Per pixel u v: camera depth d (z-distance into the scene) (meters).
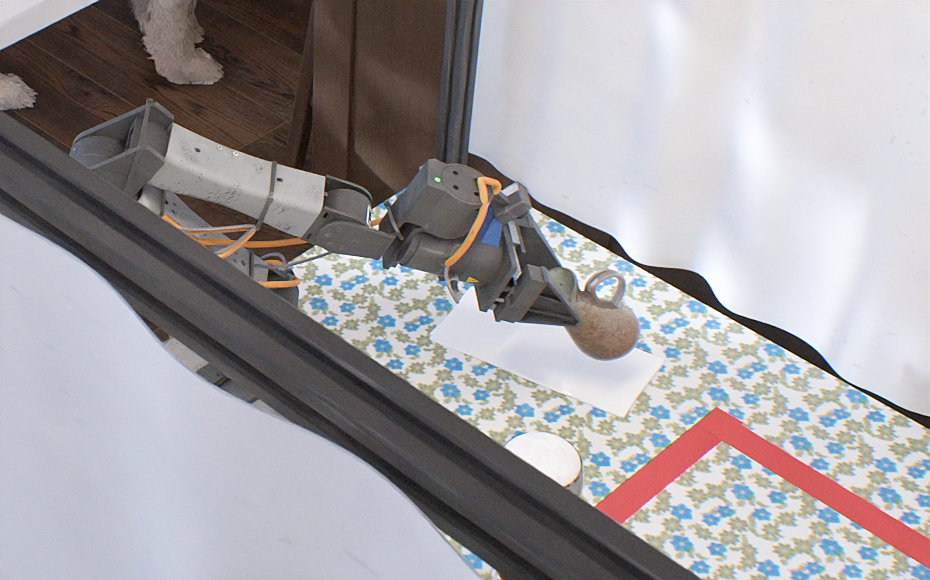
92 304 0.739
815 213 1.936
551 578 0.621
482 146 2.309
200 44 3.846
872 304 1.919
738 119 1.960
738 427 1.960
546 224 2.220
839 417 1.967
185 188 1.794
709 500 1.887
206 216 3.423
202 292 0.709
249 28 3.884
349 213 1.806
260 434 0.670
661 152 2.034
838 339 1.994
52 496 0.887
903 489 1.890
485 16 2.165
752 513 1.872
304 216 1.805
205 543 0.753
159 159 1.759
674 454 1.935
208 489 0.722
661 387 2.009
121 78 3.765
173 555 0.796
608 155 2.124
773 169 1.929
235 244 1.812
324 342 0.686
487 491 0.628
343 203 1.817
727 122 1.974
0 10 0.836
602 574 0.600
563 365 2.031
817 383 2.005
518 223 1.887
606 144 2.115
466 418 1.984
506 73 2.189
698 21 1.893
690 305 2.104
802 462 1.921
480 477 0.641
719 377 2.017
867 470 1.911
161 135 1.806
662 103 1.993
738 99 1.945
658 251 2.138
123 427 0.783
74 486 0.865
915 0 1.700
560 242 2.194
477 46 2.151
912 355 1.923
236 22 3.902
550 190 2.225
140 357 0.718
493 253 1.841
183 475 0.735
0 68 3.808
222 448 0.694
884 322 1.922
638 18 1.971
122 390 0.761
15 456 0.886
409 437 0.648
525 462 0.637
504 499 0.625
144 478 0.790
